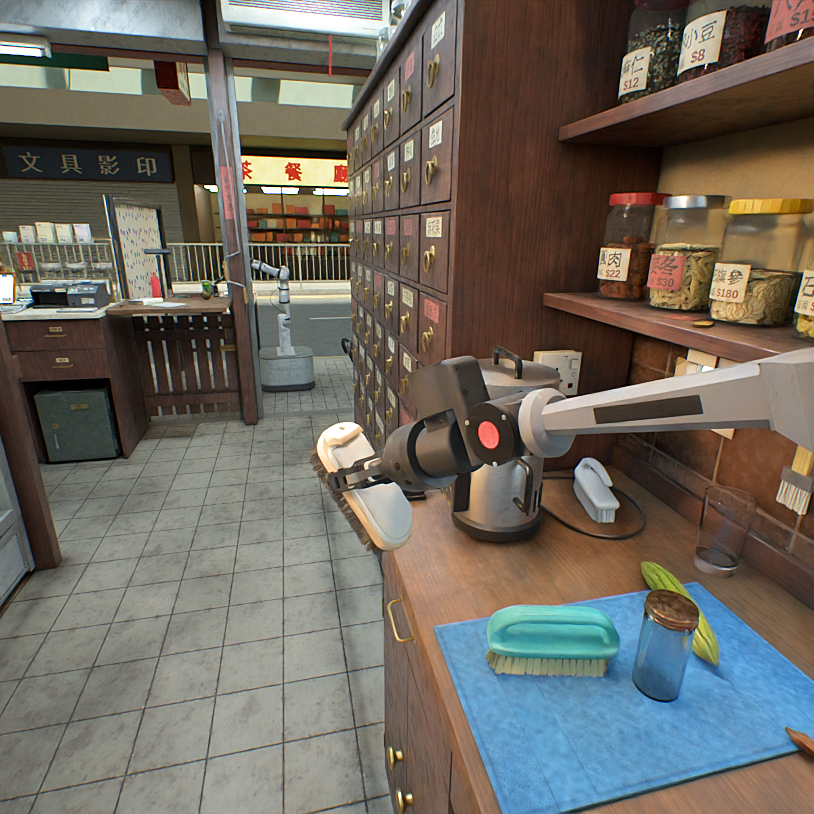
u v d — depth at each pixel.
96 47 2.938
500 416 0.414
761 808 0.460
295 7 2.682
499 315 0.965
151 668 1.645
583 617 0.573
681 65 0.685
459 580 0.755
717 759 0.498
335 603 1.940
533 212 0.917
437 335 1.035
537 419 0.394
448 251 0.936
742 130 0.765
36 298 2.919
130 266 3.651
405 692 0.917
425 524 0.897
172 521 2.466
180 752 1.383
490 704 0.553
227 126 3.058
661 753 0.503
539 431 0.393
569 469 1.112
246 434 3.513
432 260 1.029
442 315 0.993
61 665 1.652
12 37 2.729
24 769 1.335
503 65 0.828
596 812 0.455
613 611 0.690
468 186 0.876
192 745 1.402
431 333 1.071
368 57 3.039
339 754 1.383
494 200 0.894
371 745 1.408
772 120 0.695
